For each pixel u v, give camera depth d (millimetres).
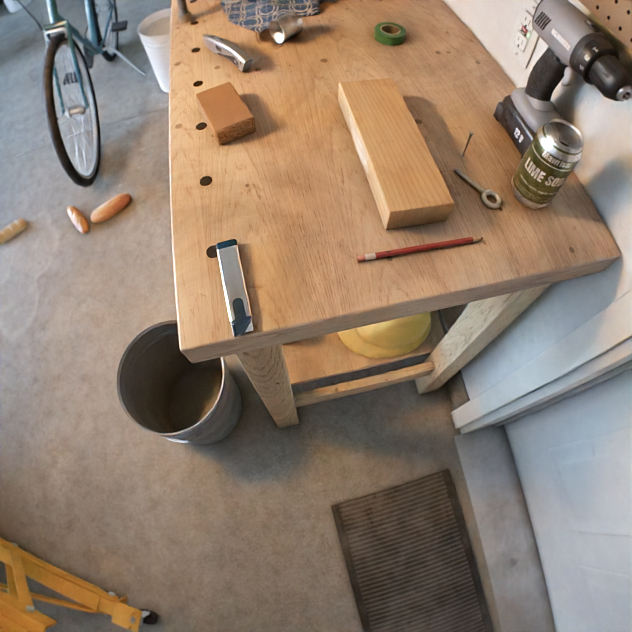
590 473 823
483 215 518
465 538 1128
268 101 613
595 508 806
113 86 2033
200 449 1270
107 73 2096
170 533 1163
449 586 1075
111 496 1205
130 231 1610
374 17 725
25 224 1636
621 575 700
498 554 1111
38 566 1026
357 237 505
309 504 1200
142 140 1827
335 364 1120
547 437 1009
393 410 1310
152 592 1086
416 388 1337
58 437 1279
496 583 1076
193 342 455
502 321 772
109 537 1152
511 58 627
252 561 1132
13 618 651
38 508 1178
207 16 743
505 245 499
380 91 565
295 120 592
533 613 1020
